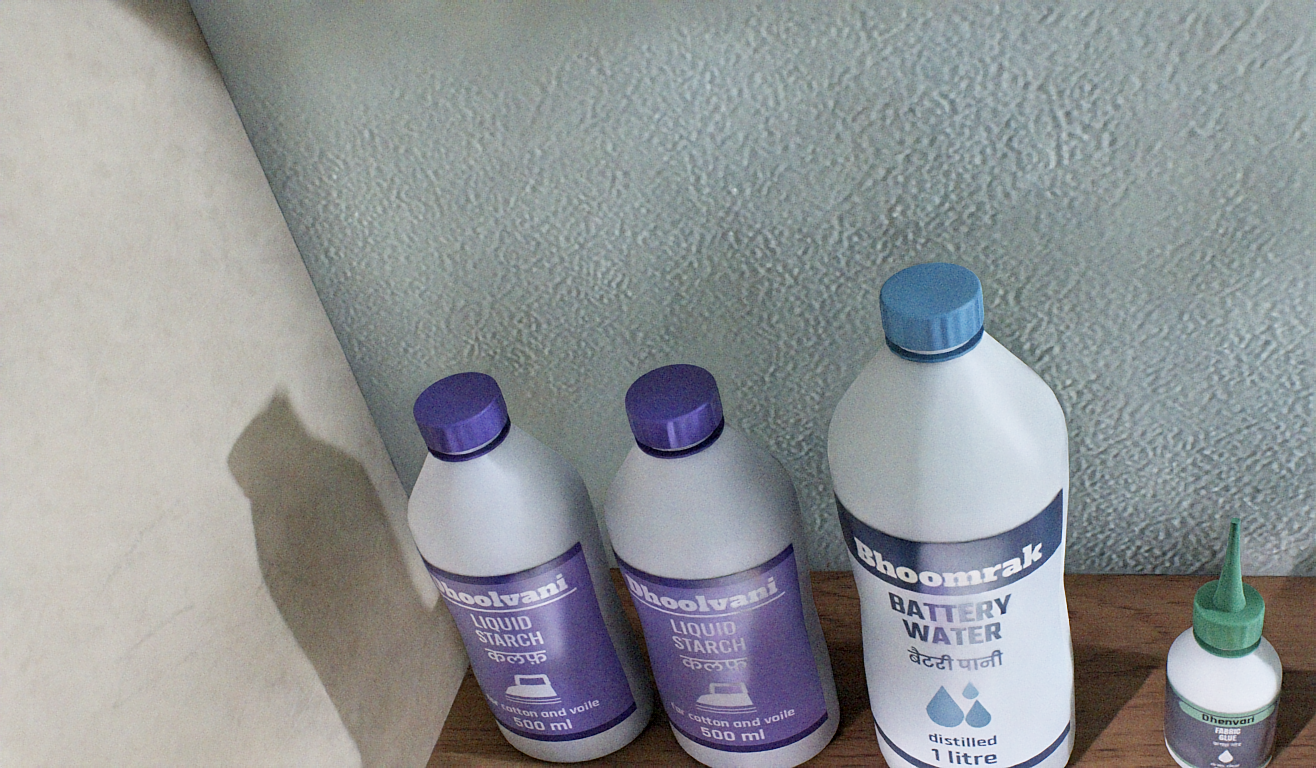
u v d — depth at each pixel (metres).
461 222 0.581
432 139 0.557
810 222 0.540
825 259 0.550
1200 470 0.576
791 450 0.623
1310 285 0.507
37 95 0.458
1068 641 0.512
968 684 0.490
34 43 0.458
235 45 0.549
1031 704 0.501
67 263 0.470
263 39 0.544
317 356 0.626
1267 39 0.452
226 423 0.556
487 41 0.521
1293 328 0.521
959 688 0.492
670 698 0.566
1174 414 0.560
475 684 0.659
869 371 0.455
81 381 0.475
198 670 0.534
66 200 0.470
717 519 0.488
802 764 0.578
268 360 0.587
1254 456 0.565
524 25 0.513
